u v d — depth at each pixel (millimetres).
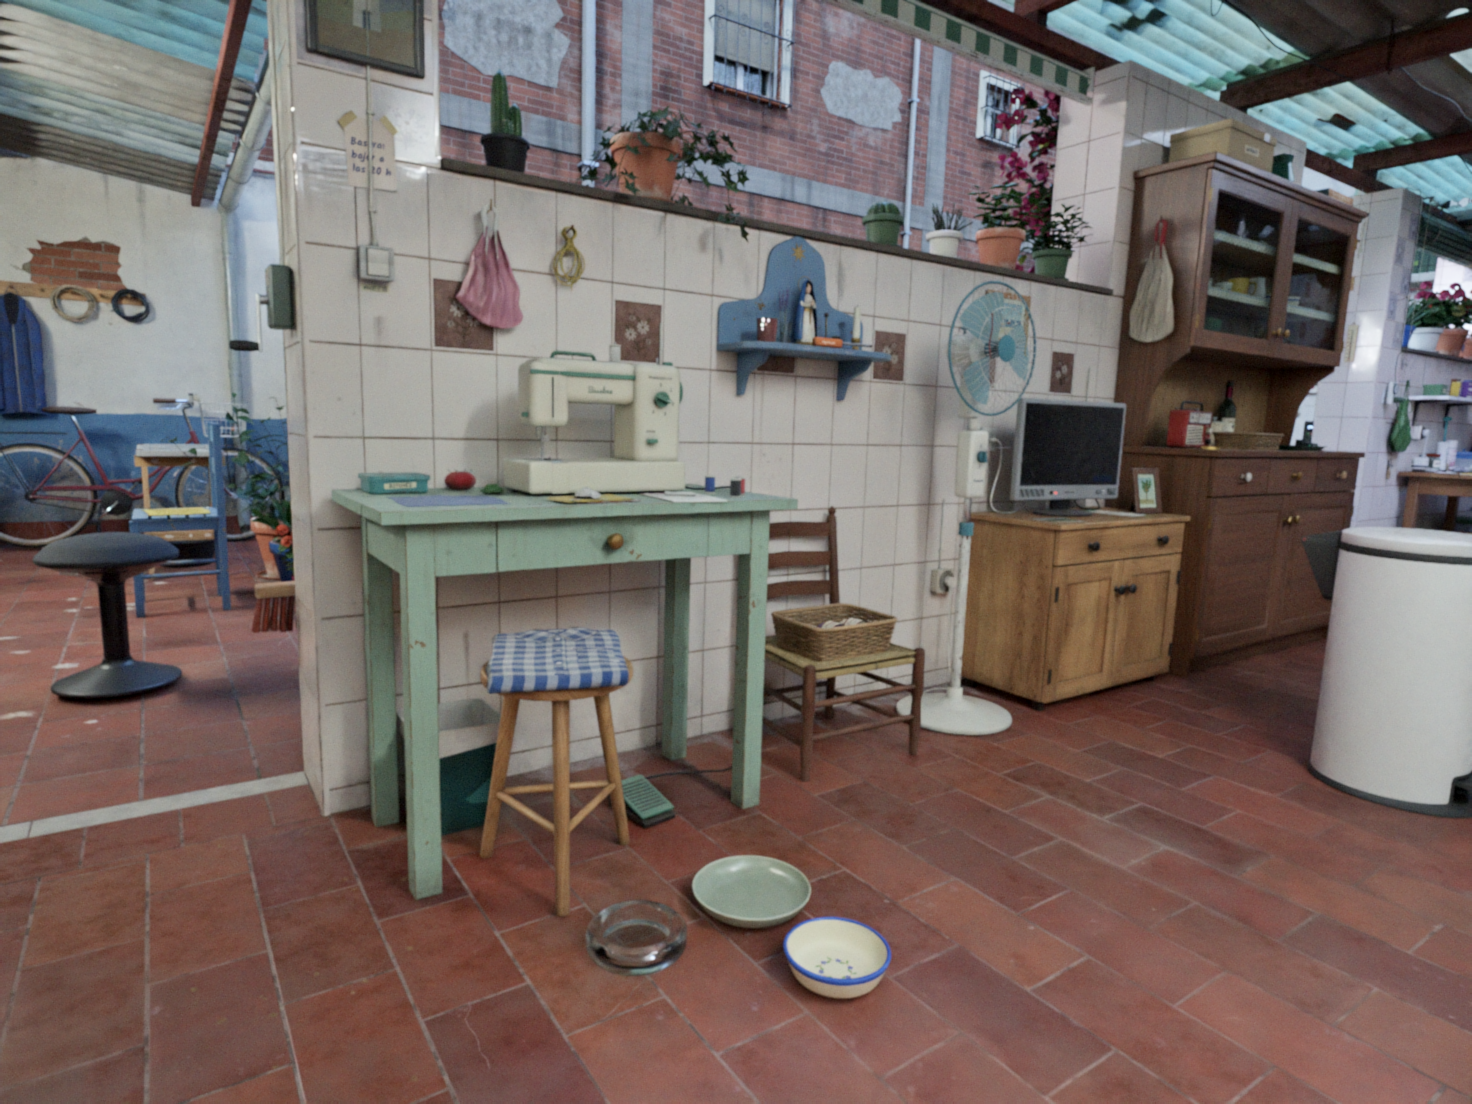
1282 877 1825
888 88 9201
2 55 3792
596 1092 1186
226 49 3284
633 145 2255
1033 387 3192
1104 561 2913
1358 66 3561
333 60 1771
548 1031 1301
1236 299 3415
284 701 2739
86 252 5582
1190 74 3964
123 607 2775
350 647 1953
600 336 2191
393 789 1932
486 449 2066
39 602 3996
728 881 1719
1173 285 3259
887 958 1415
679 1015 1346
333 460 1878
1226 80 4000
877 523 2837
